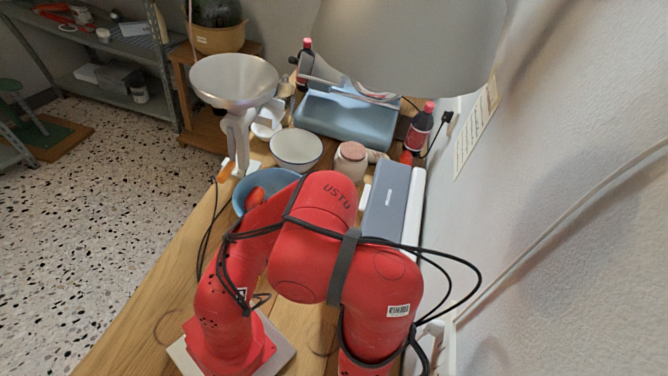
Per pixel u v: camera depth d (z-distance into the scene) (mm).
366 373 482
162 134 2372
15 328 1507
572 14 474
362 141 1127
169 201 2007
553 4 544
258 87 858
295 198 417
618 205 285
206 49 1895
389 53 207
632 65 333
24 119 2298
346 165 992
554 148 397
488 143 625
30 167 2042
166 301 751
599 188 301
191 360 670
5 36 2182
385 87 217
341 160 995
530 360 330
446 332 528
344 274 330
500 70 686
